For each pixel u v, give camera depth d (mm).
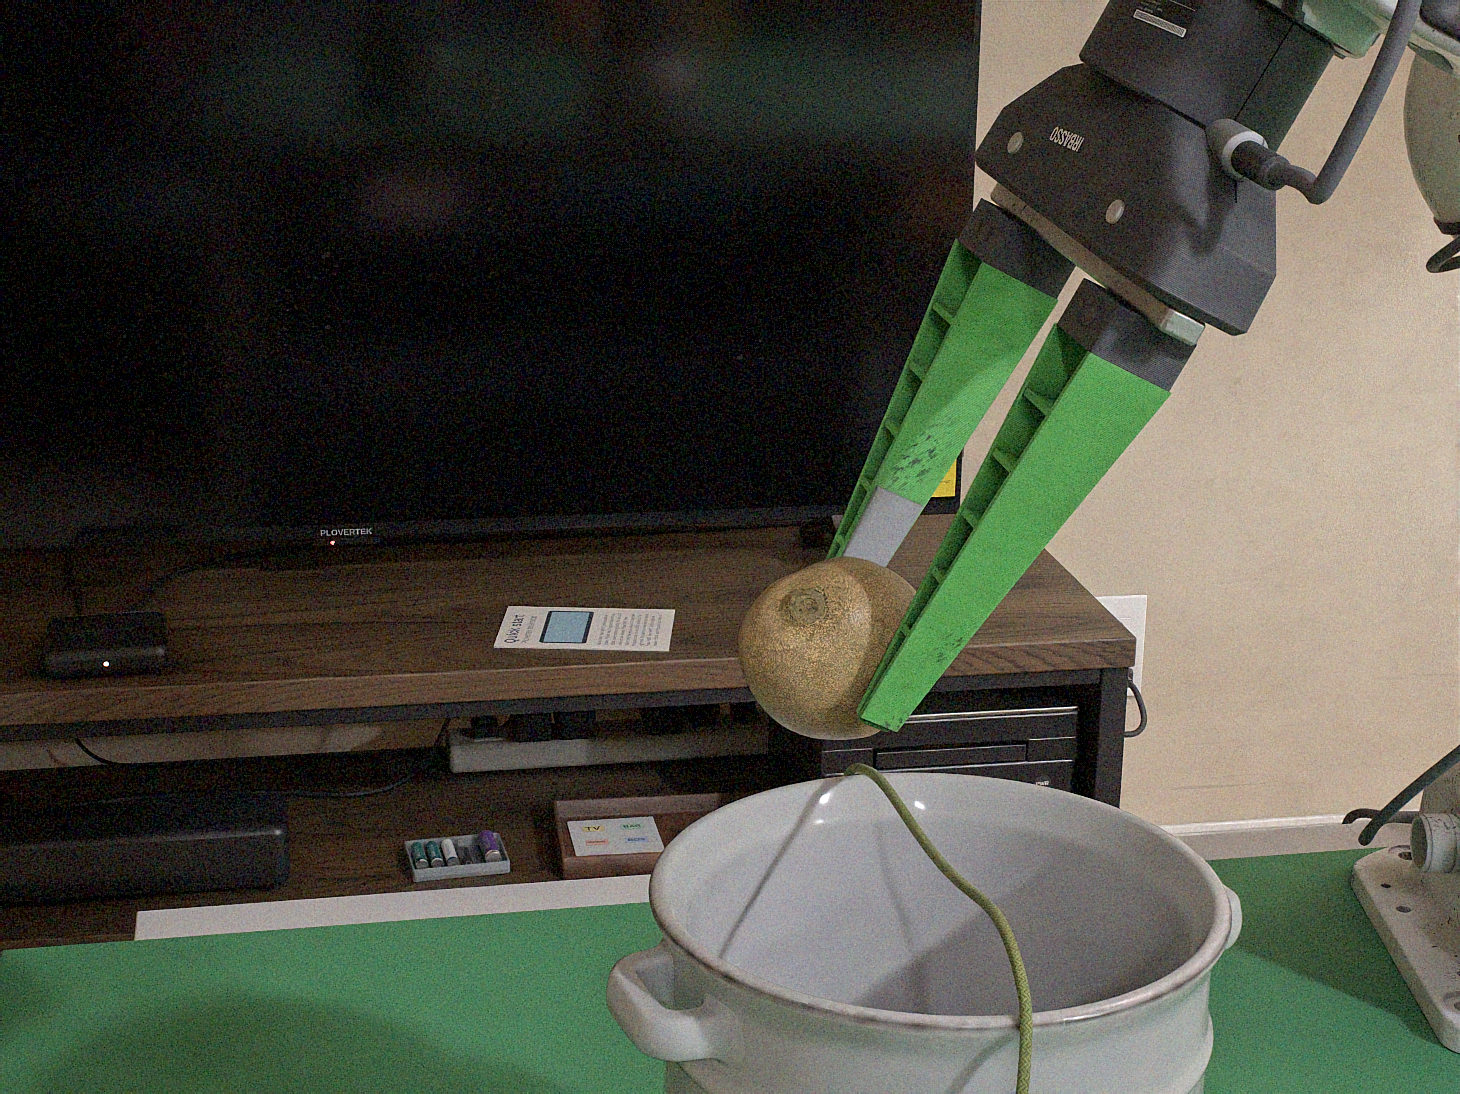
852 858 659
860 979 672
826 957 666
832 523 2183
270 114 1994
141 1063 839
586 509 2146
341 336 2059
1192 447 2515
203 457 2068
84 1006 878
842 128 2087
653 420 2133
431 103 2015
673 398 2131
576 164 2053
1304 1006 892
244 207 2012
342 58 1991
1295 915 966
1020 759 2108
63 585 2153
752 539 2320
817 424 2163
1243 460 2531
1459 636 2642
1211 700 2608
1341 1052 859
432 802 2247
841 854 658
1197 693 2602
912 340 2156
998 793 657
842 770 2082
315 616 2082
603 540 2309
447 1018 873
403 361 2076
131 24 1952
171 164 1991
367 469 2098
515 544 2293
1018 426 545
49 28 1941
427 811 2227
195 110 1981
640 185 2069
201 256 2017
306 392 2068
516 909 967
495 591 2155
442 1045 854
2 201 1974
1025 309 589
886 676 558
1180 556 2550
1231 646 2593
